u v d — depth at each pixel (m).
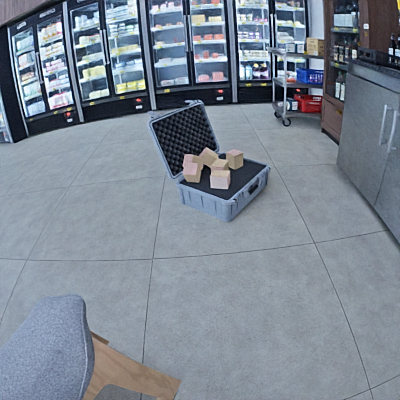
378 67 1.094
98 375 0.436
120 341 0.932
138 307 1.081
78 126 3.549
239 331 0.964
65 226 1.583
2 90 2.927
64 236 1.499
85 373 0.401
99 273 1.250
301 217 1.521
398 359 0.698
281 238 1.391
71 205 1.786
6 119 3.208
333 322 0.934
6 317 0.952
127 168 2.194
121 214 1.660
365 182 1.515
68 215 1.684
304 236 1.387
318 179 1.859
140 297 1.128
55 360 0.372
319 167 2.007
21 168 2.517
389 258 1.164
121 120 3.462
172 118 1.622
